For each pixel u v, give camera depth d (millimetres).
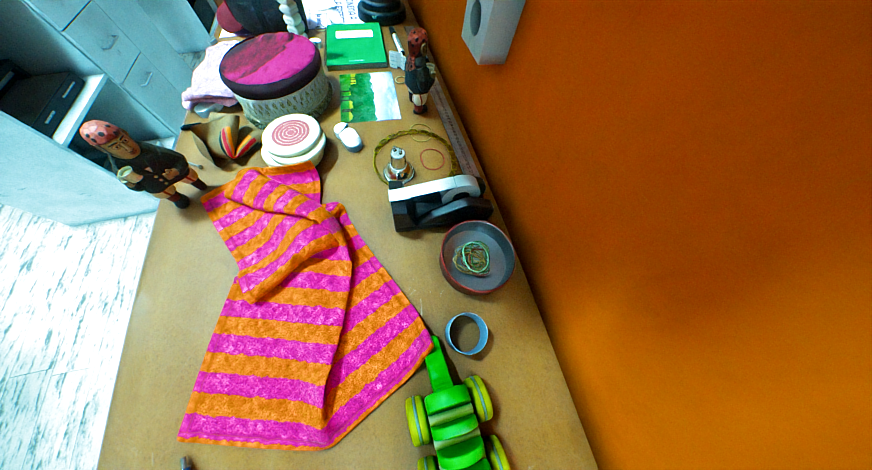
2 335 960
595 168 222
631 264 203
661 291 181
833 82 90
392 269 351
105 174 991
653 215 177
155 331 287
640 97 169
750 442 138
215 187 384
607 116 198
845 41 85
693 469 174
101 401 903
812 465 113
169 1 1626
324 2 678
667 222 168
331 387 277
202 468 236
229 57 402
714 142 133
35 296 1041
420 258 362
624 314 219
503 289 352
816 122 97
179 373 271
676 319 173
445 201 350
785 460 123
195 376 271
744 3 109
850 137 89
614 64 182
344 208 379
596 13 186
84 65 981
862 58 83
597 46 192
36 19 815
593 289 252
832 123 92
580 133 230
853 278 94
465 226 365
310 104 449
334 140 447
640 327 204
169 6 1650
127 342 278
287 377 277
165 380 266
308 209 326
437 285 346
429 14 599
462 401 221
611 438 258
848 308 97
